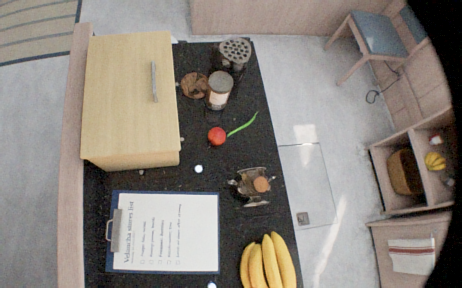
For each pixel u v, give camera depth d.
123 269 0.596
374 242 1.499
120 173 0.675
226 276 0.613
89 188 0.609
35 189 1.495
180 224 0.641
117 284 0.587
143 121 0.542
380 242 1.442
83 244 0.534
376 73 1.978
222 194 0.678
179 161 0.698
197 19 1.793
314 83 1.909
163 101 0.561
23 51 1.808
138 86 0.569
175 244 0.624
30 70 1.762
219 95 0.670
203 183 0.684
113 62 0.585
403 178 1.462
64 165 0.543
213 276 0.611
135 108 0.551
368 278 1.472
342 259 1.503
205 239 0.634
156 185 0.672
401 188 1.488
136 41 0.609
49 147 1.587
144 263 0.604
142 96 0.561
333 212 1.597
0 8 1.966
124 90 0.563
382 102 1.919
